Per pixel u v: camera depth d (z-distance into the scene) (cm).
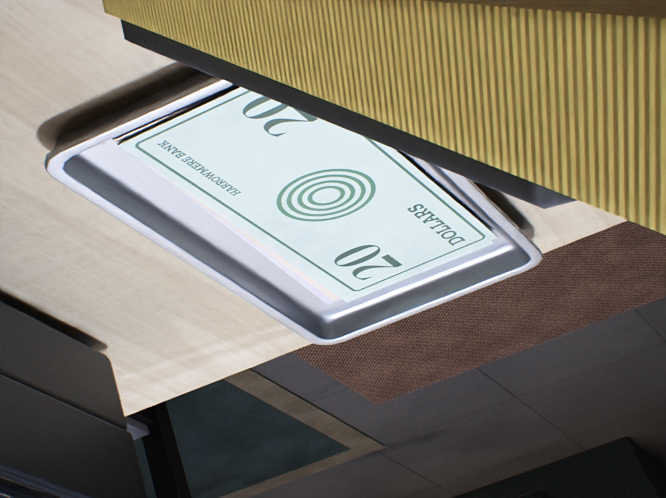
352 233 54.5
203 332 60.0
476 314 242.8
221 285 57.1
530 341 255.8
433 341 248.0
